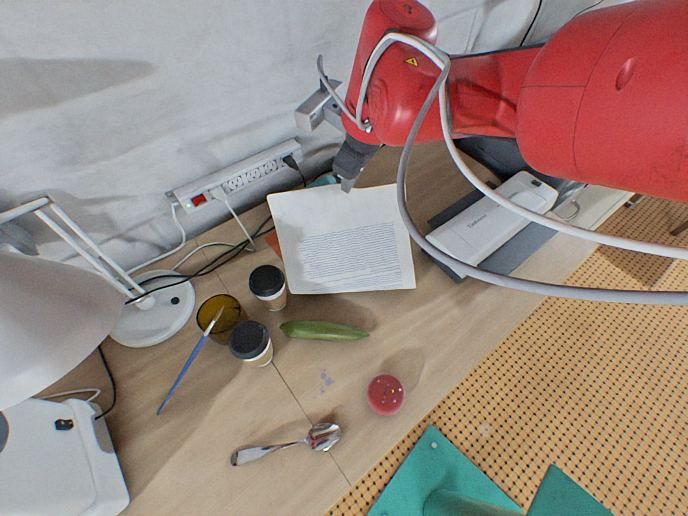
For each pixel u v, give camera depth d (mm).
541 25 1125
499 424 1192
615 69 128
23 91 426
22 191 501
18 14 379
